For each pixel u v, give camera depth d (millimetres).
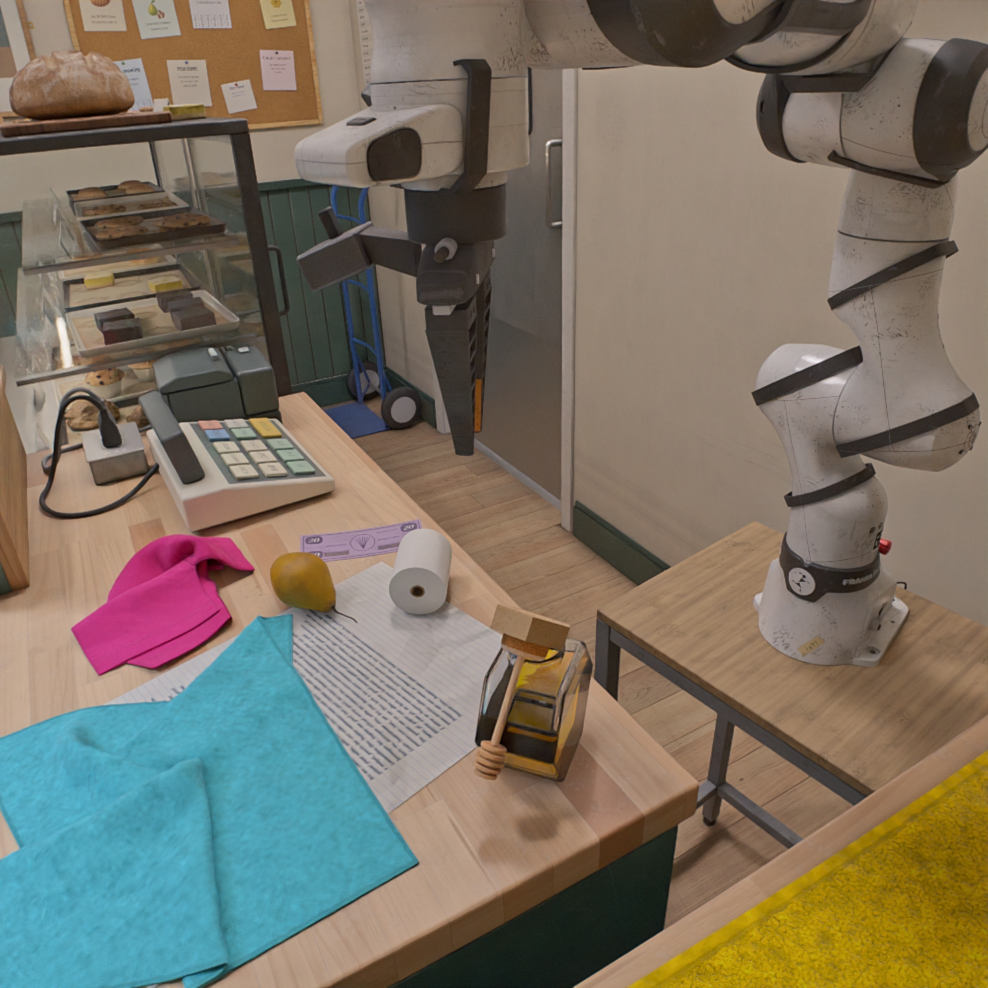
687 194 1800
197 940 504
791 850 560
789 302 1627
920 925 498
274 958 503
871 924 501
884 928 498
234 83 3076
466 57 379
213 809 610
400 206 3269
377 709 707
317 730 683
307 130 3304
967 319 1299
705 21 360
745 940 497
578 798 611
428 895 541
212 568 917
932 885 523
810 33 470
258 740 674
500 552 2618
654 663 1036
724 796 1555
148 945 509
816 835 570
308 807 609
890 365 782
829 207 1477
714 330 1846
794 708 912
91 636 802
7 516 892
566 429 2545
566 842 575
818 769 858
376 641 793
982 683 931
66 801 619
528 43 423
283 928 520
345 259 456
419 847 577
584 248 2212
